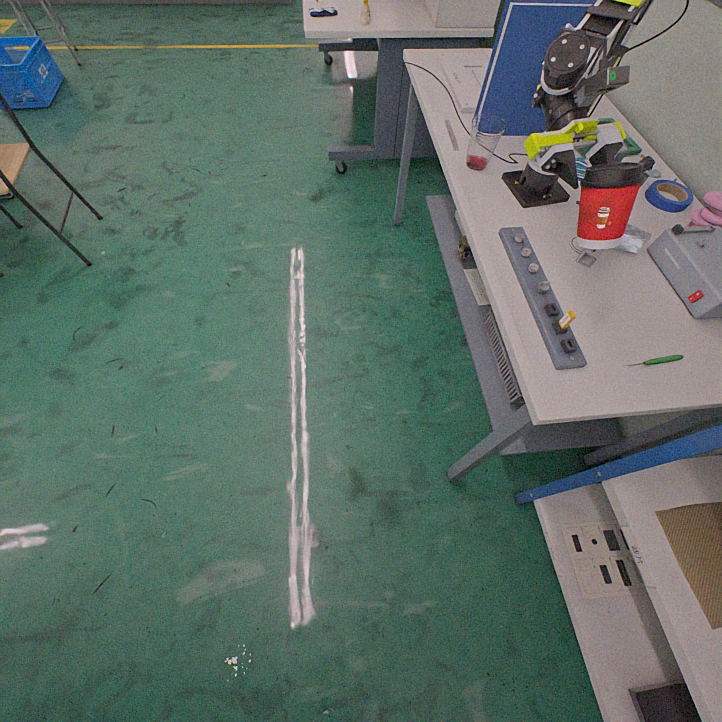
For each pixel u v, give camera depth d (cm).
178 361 163.9
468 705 107.7
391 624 117.1
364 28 168.9
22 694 106.0
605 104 126.5
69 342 167.3
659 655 102.7
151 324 173.7
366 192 230.2
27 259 192.5
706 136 97.9
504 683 110.5
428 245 207.3
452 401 158.0
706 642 72.7
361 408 155.0
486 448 100.9
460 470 125.3
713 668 70.7
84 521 129.6
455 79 128.9
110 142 249.6
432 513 134.5
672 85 106.2
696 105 99.9
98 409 151.2
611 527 119.3
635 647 103.4
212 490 136.3
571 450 148.4
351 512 133.9
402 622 117.5
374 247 205.1
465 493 138.5
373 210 221.5
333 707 106.6
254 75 305.8
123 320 174.4
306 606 118.9
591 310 79.0
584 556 114.7
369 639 115.0
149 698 106.4
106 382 157.6
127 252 197.3
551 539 117.1
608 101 127.7
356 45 307.2
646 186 102.7
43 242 199.2
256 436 147.4
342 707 106.7
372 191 230.9
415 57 141.1
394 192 231.0
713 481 89.2
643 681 99.7
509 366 132.8
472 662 112.9
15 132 252.2
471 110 120.0
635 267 86.1
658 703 95.1
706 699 68.3
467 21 170.6
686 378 71.0
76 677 108.3
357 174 239.6
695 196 102.0
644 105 115.8
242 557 125.4
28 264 190.7
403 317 180.5
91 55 315.4
